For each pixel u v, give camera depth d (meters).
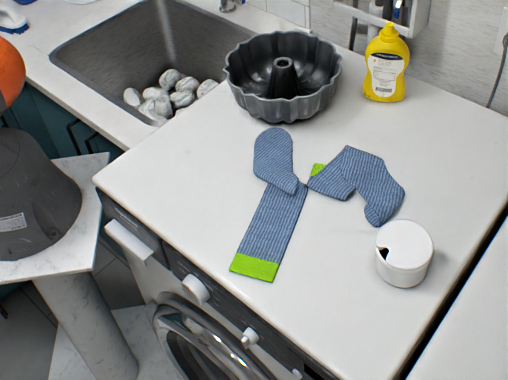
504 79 1.247
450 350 0.812
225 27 1.626
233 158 1.124
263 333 0.912
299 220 1.000
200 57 1.799
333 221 0.996
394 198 1.010
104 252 2.121
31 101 1.676
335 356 0.812
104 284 2.016
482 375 0.783
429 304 0.868
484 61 1.256
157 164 1.120
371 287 0.894
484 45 1.233
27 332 1.889
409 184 1.053
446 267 0.916
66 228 1.176
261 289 0.899
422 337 0.858
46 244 1.146
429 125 1.174
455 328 0.837
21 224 1.106
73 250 1.145
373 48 1.154
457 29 1.257
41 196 1.122
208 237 0.981
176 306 1.159
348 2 1.431
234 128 1.192
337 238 0.968
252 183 1.072
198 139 1.170
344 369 0.797
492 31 1.201
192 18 1.715
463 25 1.241
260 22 1.617
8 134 1.091
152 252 1.080
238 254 0.946
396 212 1.005
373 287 0.894
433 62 1.354
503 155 1.100
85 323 1.438
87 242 1.159
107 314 1.516
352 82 1.294
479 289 0.883
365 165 1.079
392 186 1.037
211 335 1.070
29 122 1.699
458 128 1.163
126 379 1.693
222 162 1.117
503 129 1.155
